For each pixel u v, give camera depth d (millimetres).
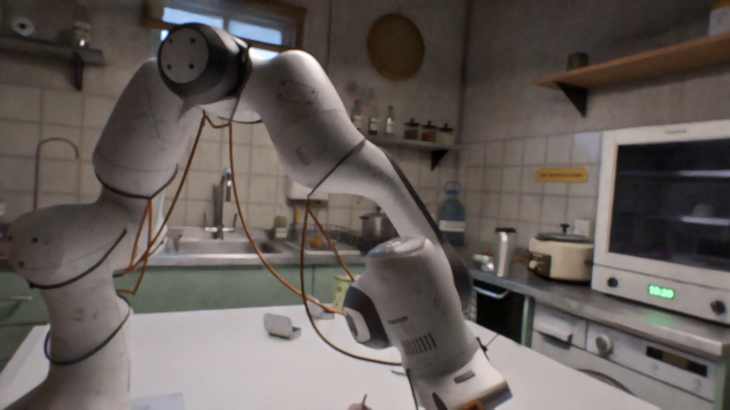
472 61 2821
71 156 1978
